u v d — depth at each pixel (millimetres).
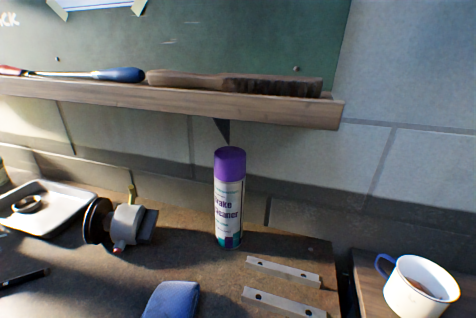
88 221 478
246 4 345
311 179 488
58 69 516
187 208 643
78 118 621
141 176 648
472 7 300
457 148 378
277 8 335
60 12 448
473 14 303
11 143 781
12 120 716
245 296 407
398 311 395
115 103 336
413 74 352
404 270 430
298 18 333
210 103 289
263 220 582
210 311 402
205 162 555
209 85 350
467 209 417
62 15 449
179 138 546
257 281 452
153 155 597
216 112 292
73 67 501
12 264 483
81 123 626
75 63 494
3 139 779
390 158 418
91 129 625
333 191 484
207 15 369
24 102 659
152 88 306
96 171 702
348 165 449
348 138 425
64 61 501
